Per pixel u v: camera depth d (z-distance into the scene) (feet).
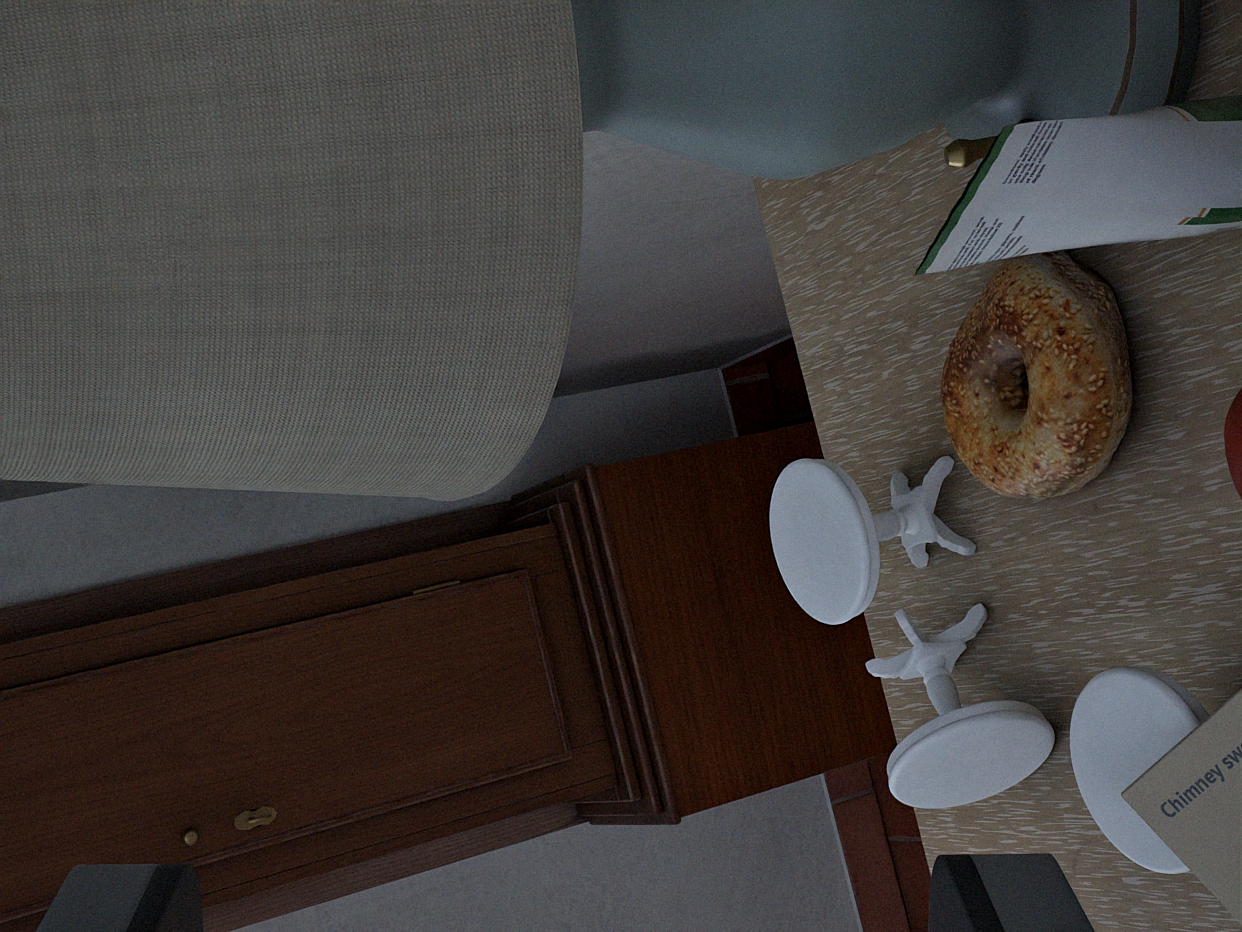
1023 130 1.658
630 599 7.591
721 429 8.975
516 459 1.673
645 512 7.690
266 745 6.961
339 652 7.143
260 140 1.393
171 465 1.593
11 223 1.363
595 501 7.585
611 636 7.570
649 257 5.669
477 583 7.434
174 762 6.807
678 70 1.855
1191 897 2.292
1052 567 2.410
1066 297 2.170
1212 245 2.069
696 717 7.624
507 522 8.289
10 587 7.449
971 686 2.610
